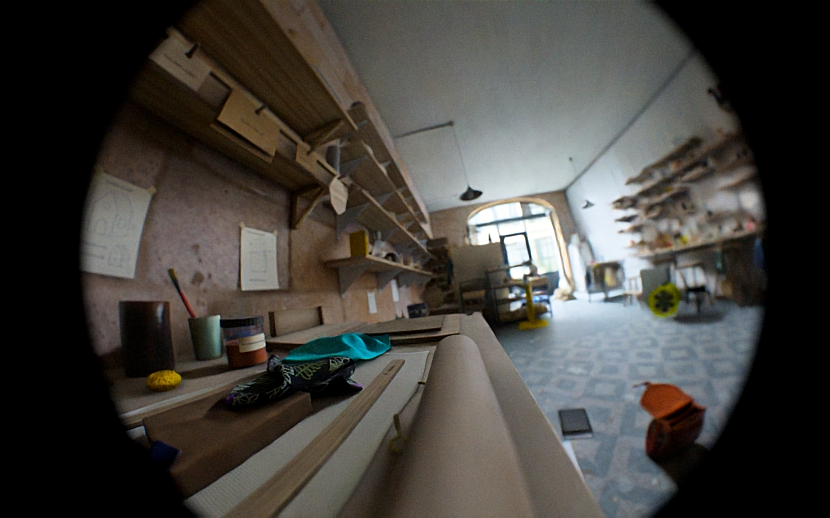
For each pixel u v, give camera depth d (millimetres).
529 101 2186
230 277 416
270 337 422
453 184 4660
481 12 1025
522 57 1500
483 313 3542
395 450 91
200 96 172
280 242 636
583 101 2019
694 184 1314
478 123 2675
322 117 702
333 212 1031
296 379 140
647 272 1861
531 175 4477
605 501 238
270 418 95
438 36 1299
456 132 2860
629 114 2017
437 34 1275
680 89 924
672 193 1635
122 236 131
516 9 943
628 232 2912
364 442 101
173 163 240
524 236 5902
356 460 83
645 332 1317
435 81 1878
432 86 1950
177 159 249
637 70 1169
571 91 1883
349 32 1119
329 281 911
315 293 796
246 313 448
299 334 463
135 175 148
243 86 410
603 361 1222
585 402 860
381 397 167
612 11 614
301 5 574
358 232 1043
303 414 126
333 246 994
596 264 3160
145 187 177
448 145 3179
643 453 326
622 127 2386
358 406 142
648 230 2510
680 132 1265
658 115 1535
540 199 5655
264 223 567
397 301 1874
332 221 1012
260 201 552
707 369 425
